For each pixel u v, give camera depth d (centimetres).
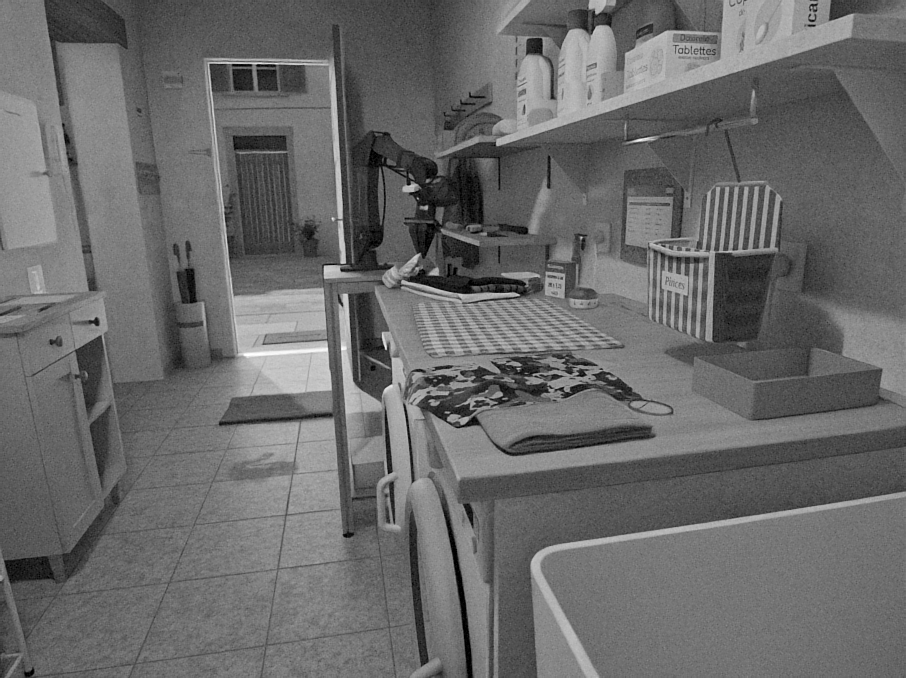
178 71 378.4
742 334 79.5
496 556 61.4
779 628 58.4
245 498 228.2
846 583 59.1
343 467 194.8
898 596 61.1
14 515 166.8
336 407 188.5
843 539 57.9
